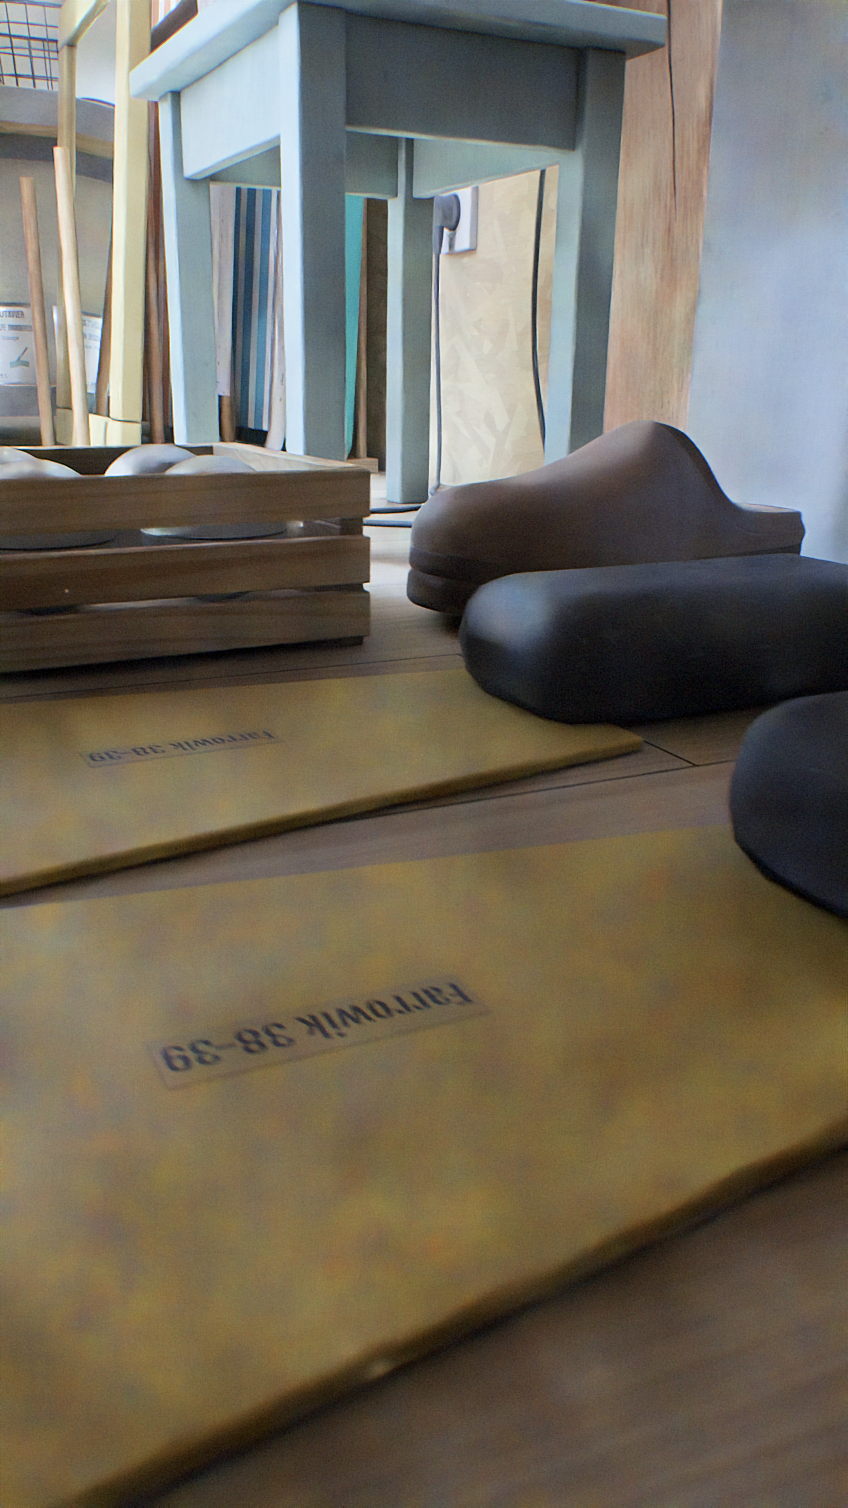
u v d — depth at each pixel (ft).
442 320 4.584
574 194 2.917
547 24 2.667
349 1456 0.512
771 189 2.621
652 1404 0.540
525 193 3.951
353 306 4.729
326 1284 0.581
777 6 2.539
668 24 3.190
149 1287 0.577
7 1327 0.552
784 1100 0.734
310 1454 0.513
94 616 1.737
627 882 1.042
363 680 1.694
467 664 1.651
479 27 2.661
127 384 4.432
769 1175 0.680
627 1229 0.624
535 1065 0.766
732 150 2.715
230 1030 0.798
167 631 1.797
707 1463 0.512
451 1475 0.504
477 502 2.012
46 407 5.312
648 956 0.911
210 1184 0.650
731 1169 0.670
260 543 1.830
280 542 1.845
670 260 3.297
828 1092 0.743
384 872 1.054
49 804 1.203
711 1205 0.656
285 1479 0.501
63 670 1.801
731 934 0.949
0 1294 0.572
